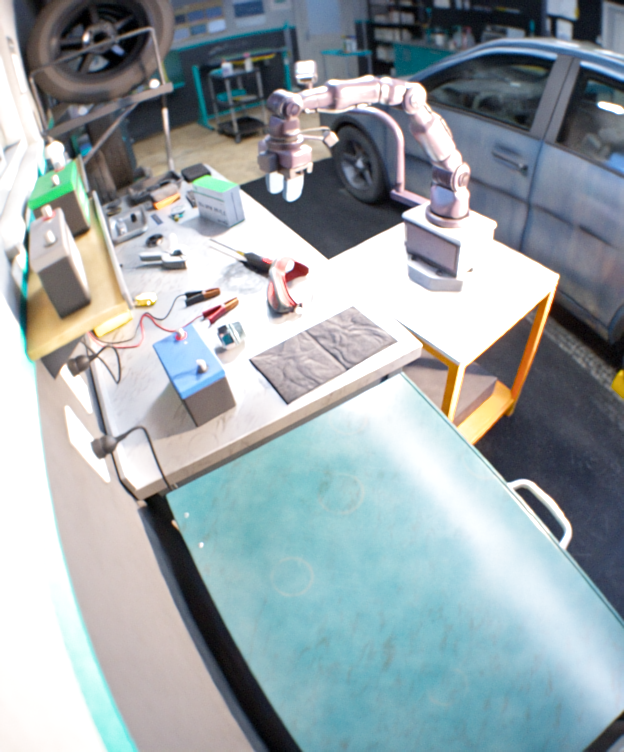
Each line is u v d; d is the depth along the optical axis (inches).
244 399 32.60
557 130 56.49
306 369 33.80
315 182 133.43
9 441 12.84
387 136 94.34
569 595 20.46
